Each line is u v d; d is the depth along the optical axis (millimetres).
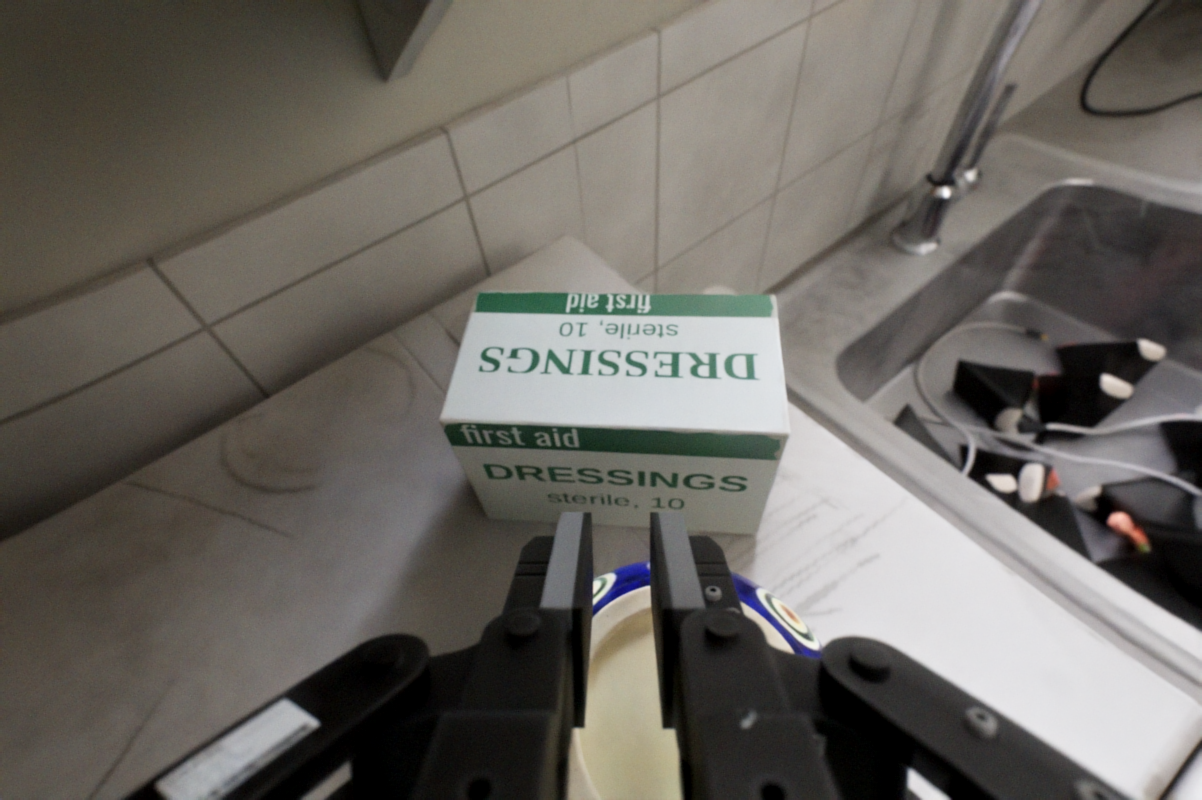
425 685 83
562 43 347
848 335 643
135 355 293
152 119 252
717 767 60
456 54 313
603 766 124
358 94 294
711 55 413
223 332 313
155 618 241
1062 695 204
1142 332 801
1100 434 745
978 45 655
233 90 262
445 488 265
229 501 270
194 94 255
